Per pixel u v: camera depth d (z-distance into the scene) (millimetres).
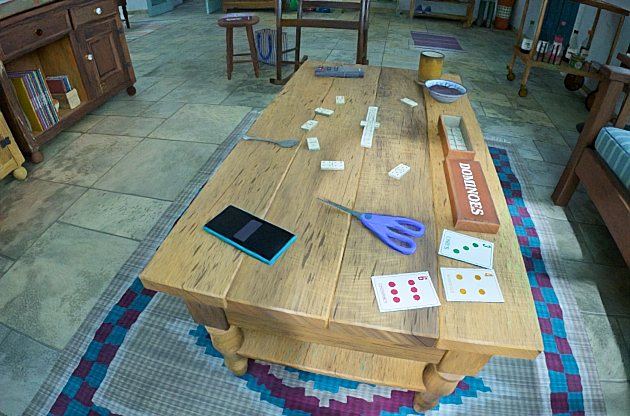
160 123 1928
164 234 1216
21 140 1520
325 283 499
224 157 1608
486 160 755
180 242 562
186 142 1742
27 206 1353
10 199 1395
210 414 745
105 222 1272
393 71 1221
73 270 1082
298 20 1892
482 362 510
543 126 1916
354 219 604
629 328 863
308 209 626
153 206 1347
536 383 771
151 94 2298
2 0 1174
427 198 648
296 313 462
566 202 1305
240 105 2088
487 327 434
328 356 714
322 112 923
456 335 427
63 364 814
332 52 2989
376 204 635
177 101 2174
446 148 746
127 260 1115
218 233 565
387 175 706
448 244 551
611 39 2013
